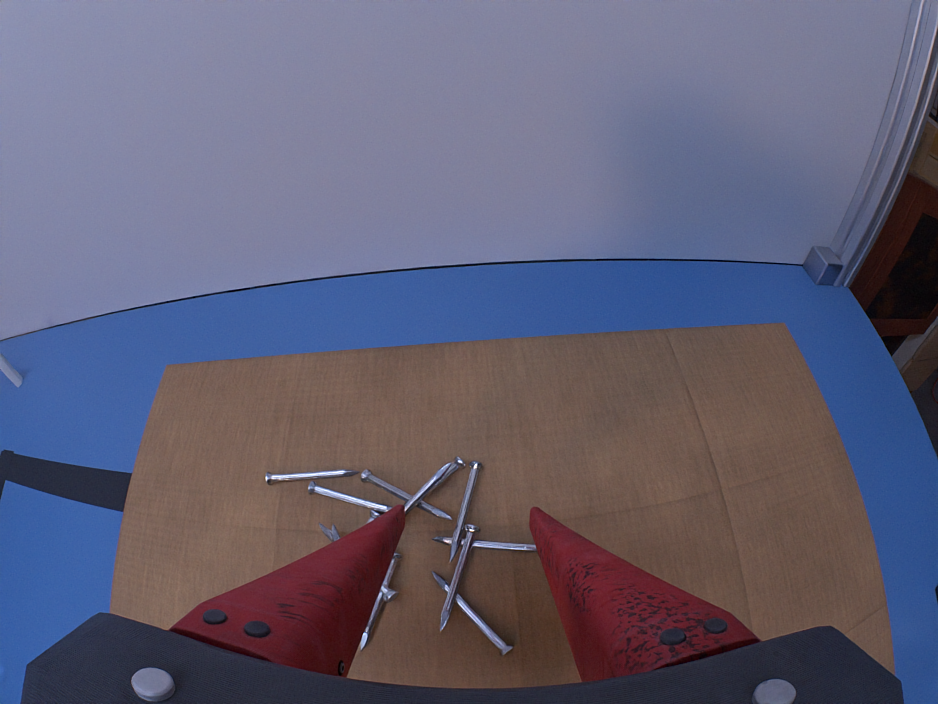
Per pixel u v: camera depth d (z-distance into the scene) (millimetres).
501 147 232
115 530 179
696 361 239
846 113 180
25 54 98
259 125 203
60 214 208
